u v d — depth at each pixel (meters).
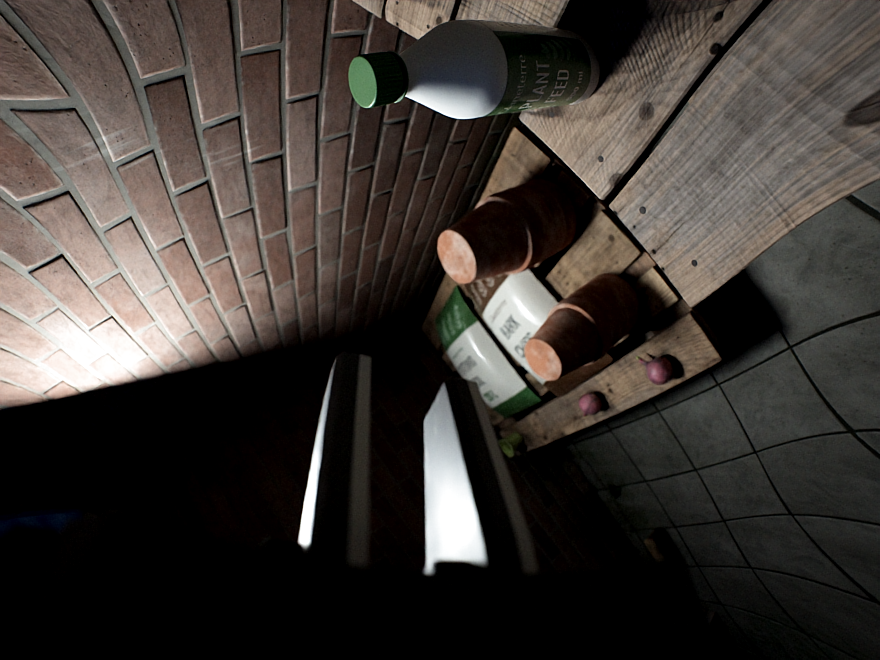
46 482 0.917
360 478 0.064
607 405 1.152
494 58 0.185
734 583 1.228
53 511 1.030
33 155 0.344
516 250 0.854
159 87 0.388
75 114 0.342
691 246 0.263
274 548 0.055
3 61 0.287
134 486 1.367
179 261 0.702
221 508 1.448
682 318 0.806
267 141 0.609
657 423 1.349
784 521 0.949
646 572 0.051
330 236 0.990
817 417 0.766
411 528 1.609
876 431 0.683
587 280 1.001
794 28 0.148
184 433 1.402
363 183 0.886
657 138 0.252
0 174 0.340
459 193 1.215
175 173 0.532
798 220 0.179
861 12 0.137
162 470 1.437
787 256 0.701
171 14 0.325
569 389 1.252
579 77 0.232
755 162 0.185
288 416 1.688
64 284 0.512
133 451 1.201
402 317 1.941
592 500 1.854
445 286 1.603
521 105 0.229
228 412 1.525
